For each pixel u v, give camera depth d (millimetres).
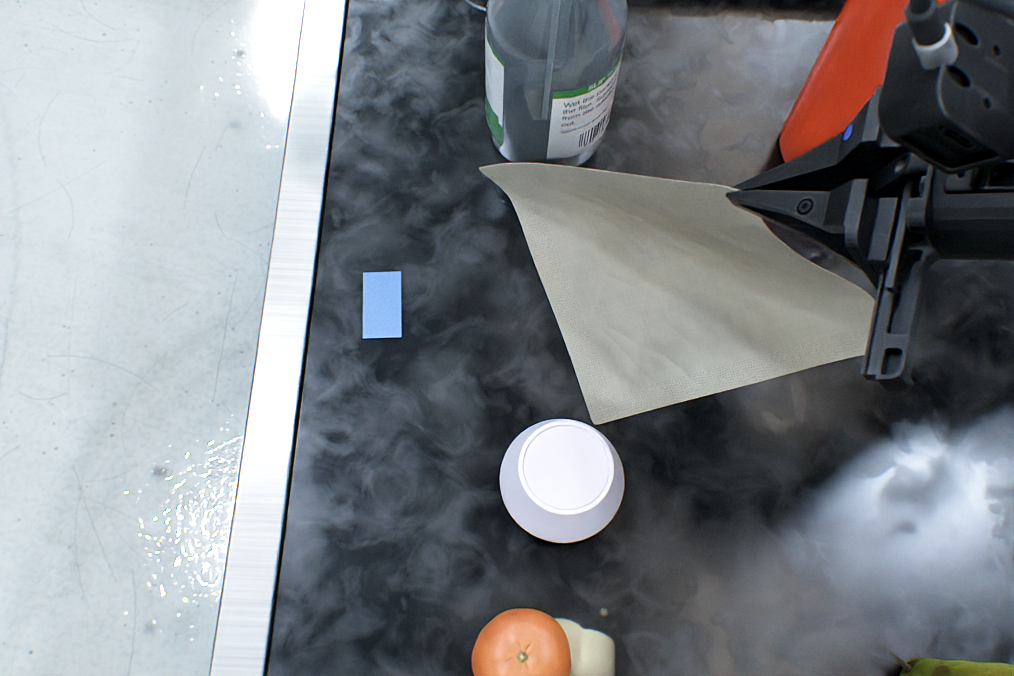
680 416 594
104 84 1635
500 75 575
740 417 594
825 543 568
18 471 1402
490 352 606
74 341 1473
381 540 564
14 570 1354
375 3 698
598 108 597
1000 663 500
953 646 550
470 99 671
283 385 596
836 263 632
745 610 554
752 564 563
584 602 554
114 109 1618
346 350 604
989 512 577
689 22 698
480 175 650
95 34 1669
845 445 589
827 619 553
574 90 564
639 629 549
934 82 323
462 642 545
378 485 575
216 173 1580
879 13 508
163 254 1527
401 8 697
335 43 685
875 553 567
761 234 502
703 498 576
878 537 570
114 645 1321
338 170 649
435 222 637
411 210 640
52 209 1551
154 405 1440
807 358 607
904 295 410
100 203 1556
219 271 1519
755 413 595
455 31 691
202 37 1672
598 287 622
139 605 1340
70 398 1442
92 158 1585
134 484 1399
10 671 1308
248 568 557
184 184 1572
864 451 588
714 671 542
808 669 543
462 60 682
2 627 1327
